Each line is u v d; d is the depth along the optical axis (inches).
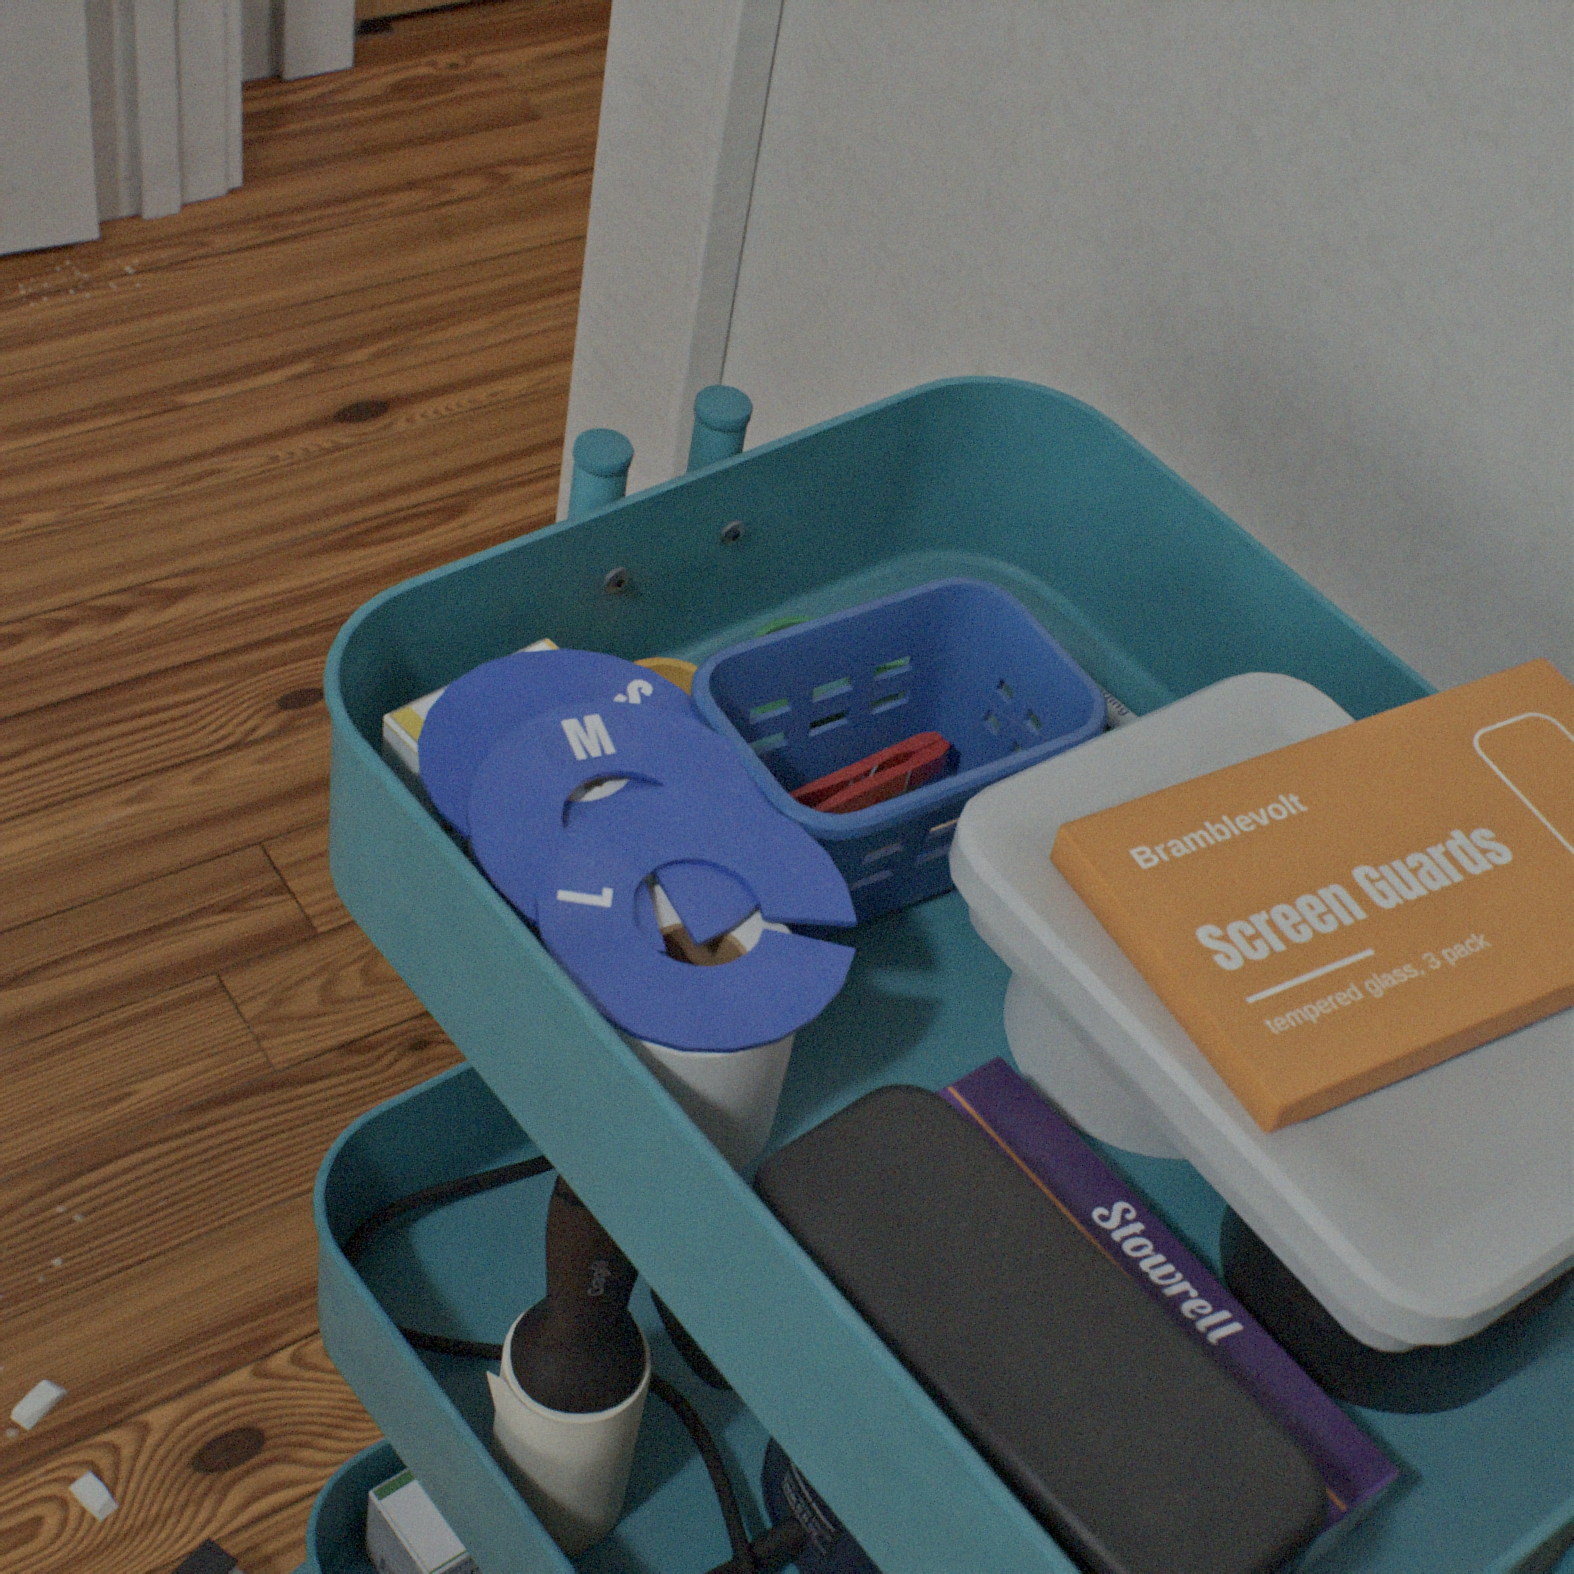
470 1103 38.67
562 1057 26.51
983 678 31.94
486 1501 34.29
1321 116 35.07
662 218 50.03
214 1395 54.65
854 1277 24.23
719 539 32.80
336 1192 37.28
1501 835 27.84
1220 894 26.67
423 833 26.90
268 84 90.47
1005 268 42.29
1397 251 34.68
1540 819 28.09
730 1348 25.94
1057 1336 24.11
